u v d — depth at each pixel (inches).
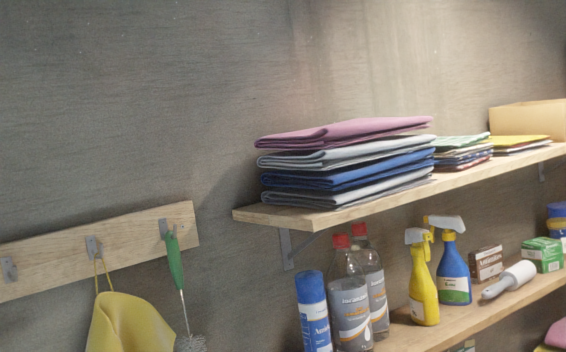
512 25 71.15
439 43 63.47
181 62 45.83
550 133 61.97
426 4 62.07
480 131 68.11
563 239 67.45
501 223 71.05
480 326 54.91
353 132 43.25
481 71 67.88
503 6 69.97
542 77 75.28
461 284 58.42
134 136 43.78
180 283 44.06
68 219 41.16
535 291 60.20
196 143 46.80
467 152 52.81
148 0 44.10
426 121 47.85
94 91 41.95
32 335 39.99
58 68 40.46
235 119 48.83
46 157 40.18
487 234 69.49
